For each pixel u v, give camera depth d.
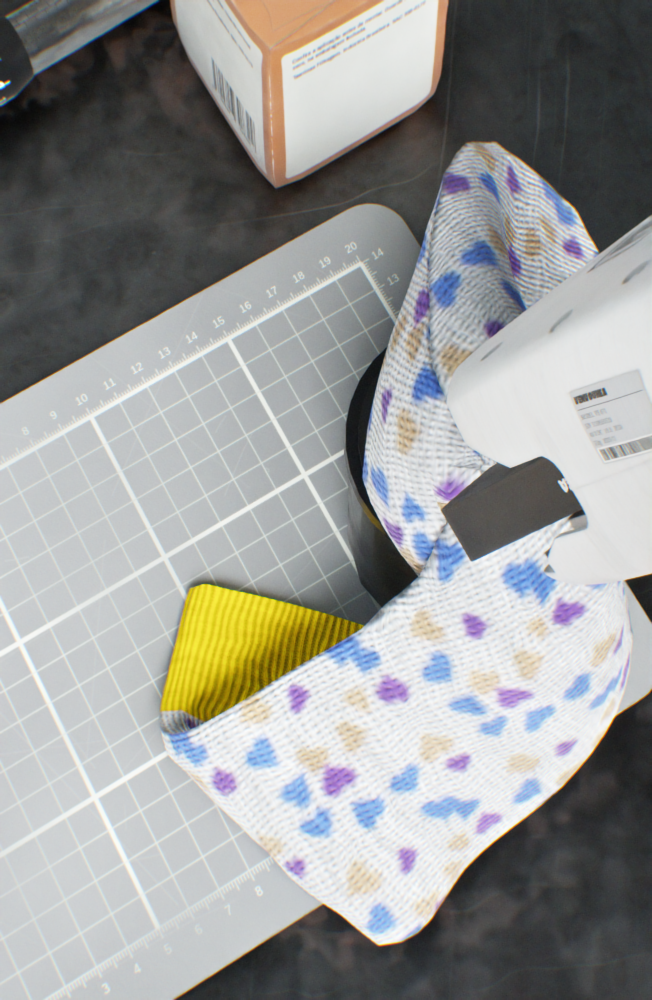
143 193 0.643
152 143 0.650
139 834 0.561
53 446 0.606
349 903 0.537
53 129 0.652
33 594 0.588
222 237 0.637
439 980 0.548
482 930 0.554
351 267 0.629
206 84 0.653
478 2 0.671
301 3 0.583
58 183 0.644
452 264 0.500
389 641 0.514
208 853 0.559
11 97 0.646
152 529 0.595
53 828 0.561
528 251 0.545
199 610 0.576
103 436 0.607
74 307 0.627
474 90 0.658
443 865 0.546
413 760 0.530
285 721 0.525
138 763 0.568
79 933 0.550
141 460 0.604
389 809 0.534
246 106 0.620
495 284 0.495
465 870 0.560
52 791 0.565
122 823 0.562
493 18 0.669
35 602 0.587
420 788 0.534
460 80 0.659
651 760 0.572
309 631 0.575
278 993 0.547
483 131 0.652
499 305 0.490
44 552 0.593
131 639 0.582
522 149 0.649
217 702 0.565
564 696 0.519
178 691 0.563
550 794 0.553
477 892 0.558
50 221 0.639
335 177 0.645
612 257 0.375
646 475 0.337
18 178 0.645
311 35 0.582
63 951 0.548
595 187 0.644
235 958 0.548
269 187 0.644
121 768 0.568
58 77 0.660
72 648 0.581
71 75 0.660
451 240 0.506
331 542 0.594
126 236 0.637
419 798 0.535
